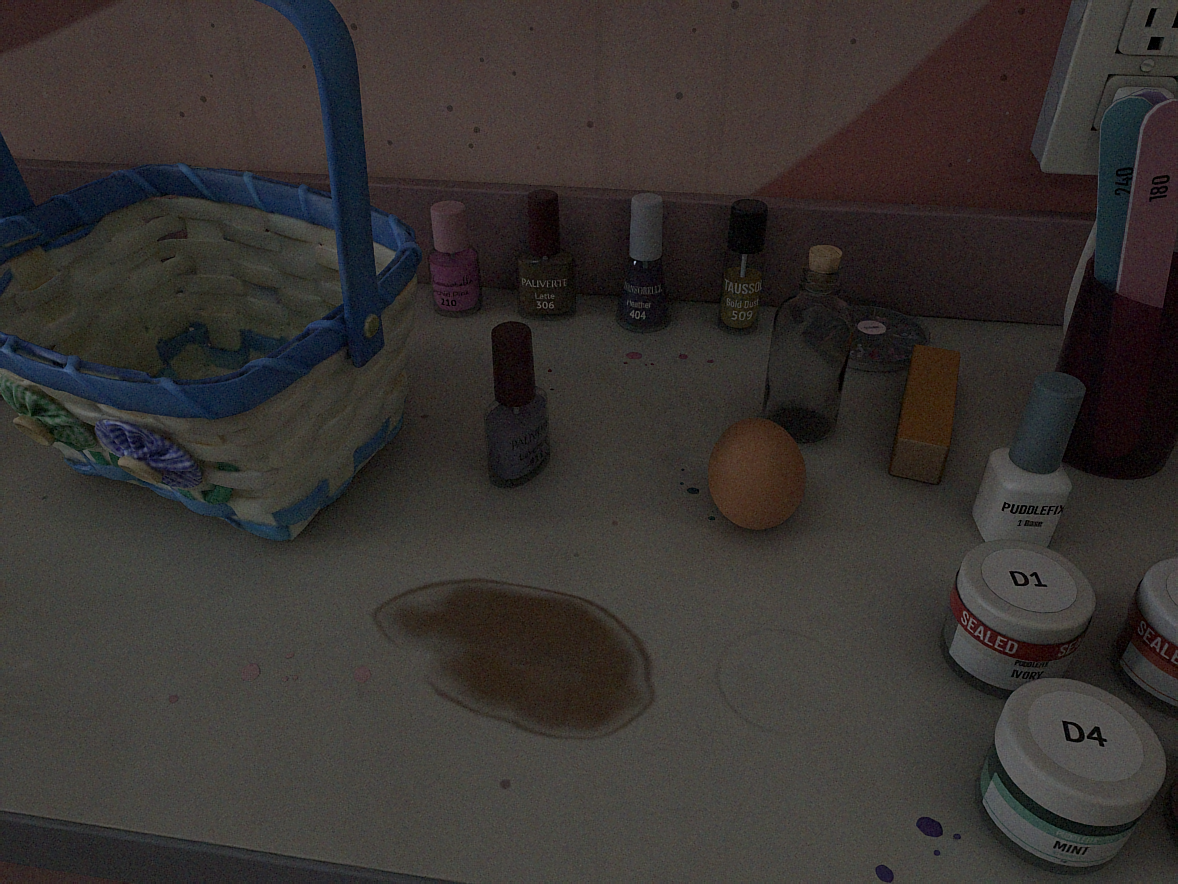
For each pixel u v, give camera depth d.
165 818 0.312
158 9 0.573
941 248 0.558
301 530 0.419
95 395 0.342
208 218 0.476
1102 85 0.482
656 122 0.565
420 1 0.545
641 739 0.336
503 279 0.619
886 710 0.345
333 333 0.365
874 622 0.380
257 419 0.354
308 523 0.433
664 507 0.440
